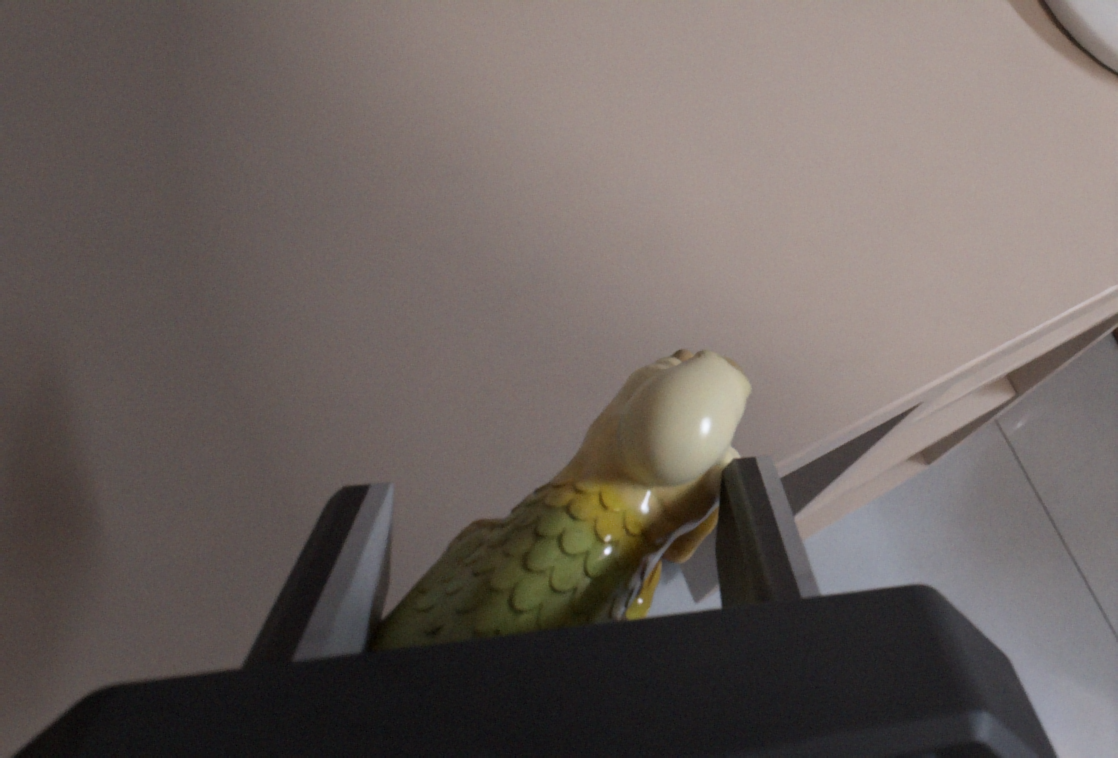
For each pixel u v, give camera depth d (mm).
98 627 219
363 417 262
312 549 145
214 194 276
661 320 309
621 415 175
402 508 254
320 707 103
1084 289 384
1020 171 403
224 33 301
